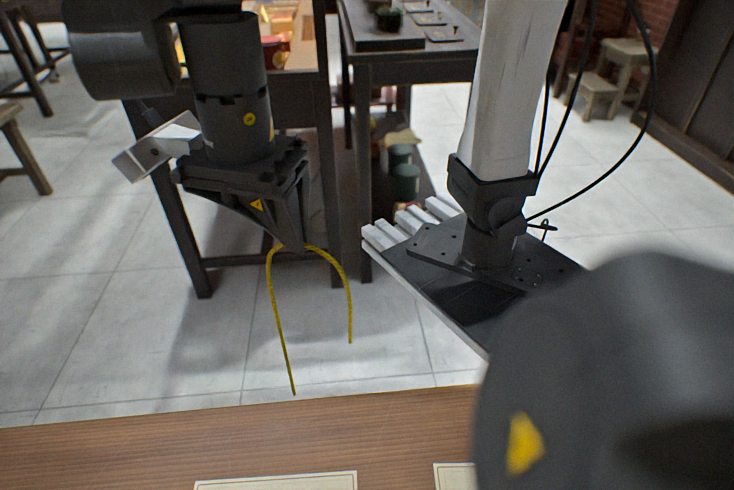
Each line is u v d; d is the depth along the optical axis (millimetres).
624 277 79
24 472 404
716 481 68
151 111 379
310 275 1697
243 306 1575
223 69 296
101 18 268
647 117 385
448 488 383
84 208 2100
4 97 2901
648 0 2688
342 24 1363
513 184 430
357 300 1587
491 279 515
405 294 1606
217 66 294
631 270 79
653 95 371
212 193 375
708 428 61
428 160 2410
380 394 460
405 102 2379
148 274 1720
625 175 2242
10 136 1984
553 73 3514
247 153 337
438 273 537
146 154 350
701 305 70
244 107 316
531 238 588
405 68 1158
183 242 1430
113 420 442
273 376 1342
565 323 90
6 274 1736
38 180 2134
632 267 80
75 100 3247
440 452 411
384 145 2080
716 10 2178
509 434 97
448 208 658
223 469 402
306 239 409
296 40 1448
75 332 1495
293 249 407
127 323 1523
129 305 1590
